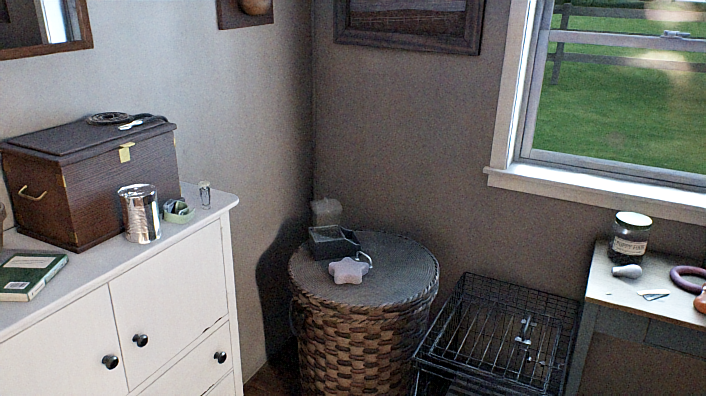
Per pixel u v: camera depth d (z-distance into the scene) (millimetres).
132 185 1163
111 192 1149
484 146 2023
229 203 1350
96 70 1328
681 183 1872
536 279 2116
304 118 2265
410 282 1813
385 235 2128
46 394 998
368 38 2057
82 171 1075
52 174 1051
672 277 1667
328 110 2283
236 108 1847
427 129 2105
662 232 1839
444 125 2067
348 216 2431
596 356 2113
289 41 2052
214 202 1354
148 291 1182
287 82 2096
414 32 1974
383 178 2276
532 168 2030
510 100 1906
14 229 1197
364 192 2346
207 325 1400
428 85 2040
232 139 1861
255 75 1905
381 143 2221
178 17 1532
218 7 1659
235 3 1708
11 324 884
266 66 1953
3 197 1184
